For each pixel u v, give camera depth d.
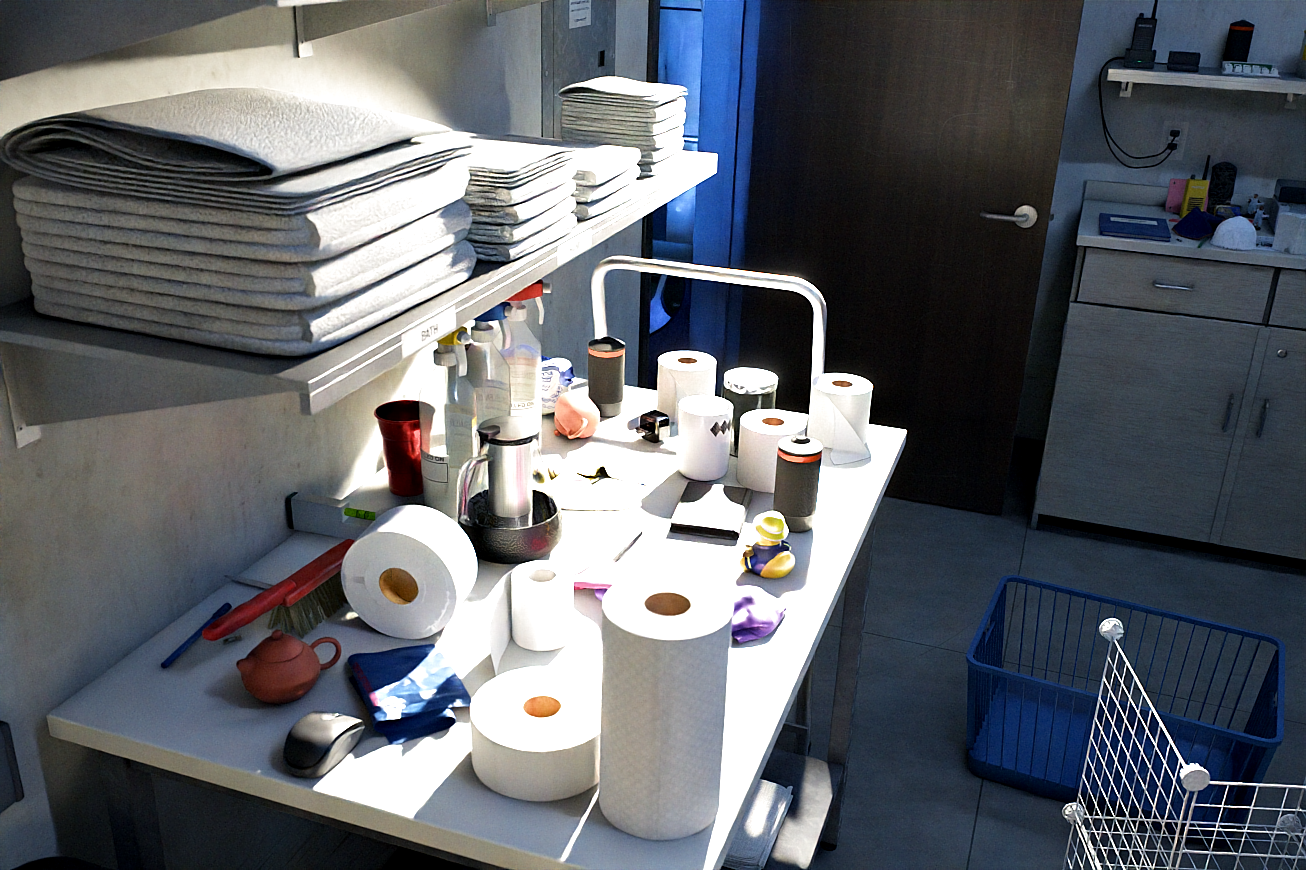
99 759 1.415
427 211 1.274
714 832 1.228
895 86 3.573
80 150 1.165
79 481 1.389
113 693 1.408
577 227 1.621
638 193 1.824
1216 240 3.401
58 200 1.148
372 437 1.978
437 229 1.302
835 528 1.841
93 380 1.241
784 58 3.652
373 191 1.185
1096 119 3.841
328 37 1.695
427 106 1.974
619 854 1.195
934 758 2.807
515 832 1.219
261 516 1.728
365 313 1.196
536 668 1.370
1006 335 3.724
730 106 3.793
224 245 1.104
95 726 1.352
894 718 2.941
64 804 1.450
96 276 1.165
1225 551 3.744
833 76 3.622
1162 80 3.524
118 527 1.460
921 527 3.862
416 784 1.280
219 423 1.607
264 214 1.088
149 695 1.407
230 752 1.318
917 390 3.882
